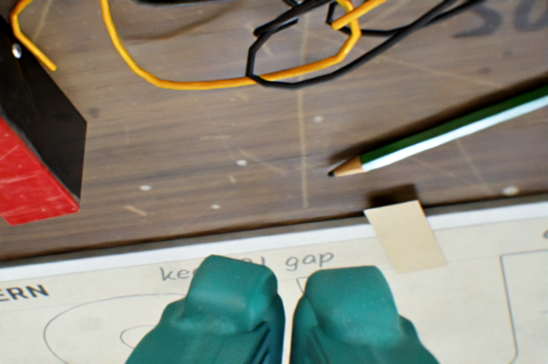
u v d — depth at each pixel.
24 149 0.436
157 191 0.527
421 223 0.530
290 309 0.596
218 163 0.509
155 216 0.543
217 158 0.506
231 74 0.463
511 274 0.562
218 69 0.460
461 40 0.443
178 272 0.571
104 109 0.482
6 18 0.441
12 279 0.582
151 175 0.518
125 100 0.477
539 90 0.458
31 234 0.559
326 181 0.517
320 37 0.444
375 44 0.446
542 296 0.578
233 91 0.471
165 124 0.489
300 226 0.542
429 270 0.562
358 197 0.526
